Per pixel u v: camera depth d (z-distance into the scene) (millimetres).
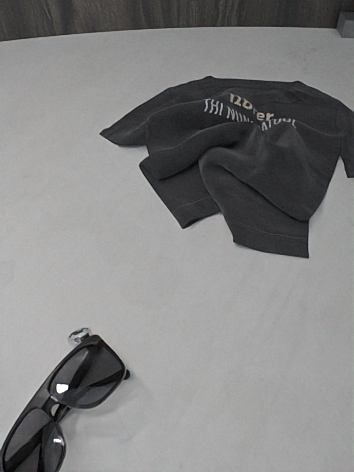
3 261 434
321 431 329
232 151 496
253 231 441
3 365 366
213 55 664
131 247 442
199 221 461
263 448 323
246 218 446
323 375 358
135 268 427
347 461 313
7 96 612
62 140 546
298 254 428
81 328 384
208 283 416
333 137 523
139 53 672
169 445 326
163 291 411
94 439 329
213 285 414
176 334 384
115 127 551
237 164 459
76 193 489
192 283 416
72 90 614
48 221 465
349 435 326
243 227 439
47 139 548
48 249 442
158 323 391
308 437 326
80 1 671
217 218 463
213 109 515
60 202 481
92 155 527
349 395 346
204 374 362
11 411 341
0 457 301
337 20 711
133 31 719
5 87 628
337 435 326
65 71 647
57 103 595
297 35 706
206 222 460
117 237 450
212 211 463
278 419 336
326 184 486
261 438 328
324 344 375
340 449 319
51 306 402
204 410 343
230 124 488
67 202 481
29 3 666
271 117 556
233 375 360
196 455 321
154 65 648
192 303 403
